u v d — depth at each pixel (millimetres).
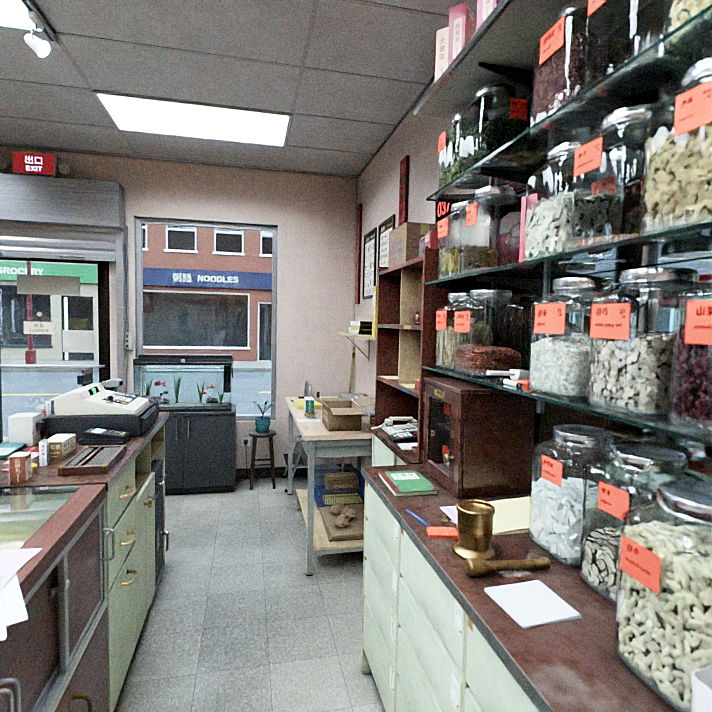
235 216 4435
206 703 1906
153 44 2465
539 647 918
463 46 1675
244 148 3928
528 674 846
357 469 3913
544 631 966
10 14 2228
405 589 1521
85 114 3336
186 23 2284
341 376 4763
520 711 882
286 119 3319
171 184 4295
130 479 1970
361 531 3025
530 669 858
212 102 3109
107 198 4007
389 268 2576
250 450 4616
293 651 2218
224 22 2270
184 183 4319
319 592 2706
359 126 3437
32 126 3569
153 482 2459
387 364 2834
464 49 1527
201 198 4359
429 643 1320
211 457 4153
